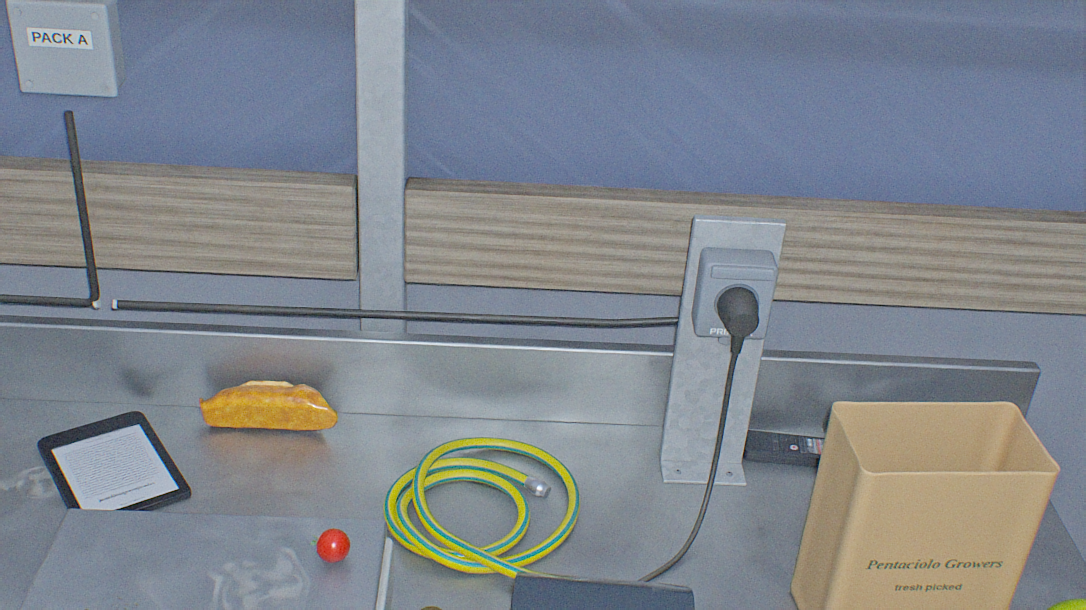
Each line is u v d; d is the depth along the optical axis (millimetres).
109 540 1027
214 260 1312
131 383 1334
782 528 1243
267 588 991
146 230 1291
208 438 1306
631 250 1315
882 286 1344
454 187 1287
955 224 1305
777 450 1328
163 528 1043
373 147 1262
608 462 1316
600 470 1304
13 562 1131
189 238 1297
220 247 1304
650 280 1335
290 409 1296
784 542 1225
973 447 1099
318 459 1288
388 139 1258
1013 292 1351
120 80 1201
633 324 1331
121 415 1315
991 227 1308
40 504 1201
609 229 1301
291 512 1215
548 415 1367
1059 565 1223
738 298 1148
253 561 1017
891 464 1101
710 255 1164
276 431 1324
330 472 1272
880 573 1038
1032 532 1026
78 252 1304
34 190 1264
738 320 1135
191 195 1271
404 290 1360
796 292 1346
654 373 1340
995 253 1325
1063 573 1213
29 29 1149
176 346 1310
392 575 1091
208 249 1305
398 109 1240
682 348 1243
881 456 1095
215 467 1266
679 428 1297
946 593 1058
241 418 1306
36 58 1165
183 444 1295
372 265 1336
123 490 1214
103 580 987
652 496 1273
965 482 991
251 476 1258
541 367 1333
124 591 978
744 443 1310
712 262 1152
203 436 1309
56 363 1318
